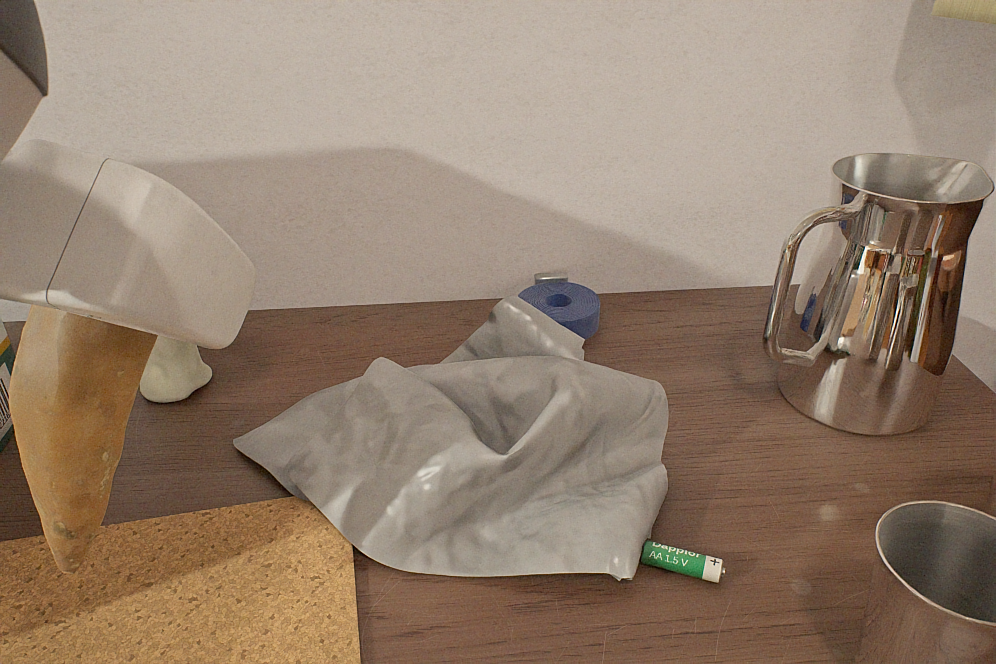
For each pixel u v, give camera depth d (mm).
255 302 802
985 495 535
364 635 445
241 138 715
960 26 706
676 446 587
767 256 813
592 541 475
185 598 466
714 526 514
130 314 252
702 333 730
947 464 563
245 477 566
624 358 695
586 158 746
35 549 503
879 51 713
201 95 693
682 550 478
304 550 497
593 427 524
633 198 770
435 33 680
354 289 802
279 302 804
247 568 485
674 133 739
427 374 571
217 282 285
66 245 250
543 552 477
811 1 686
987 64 725
